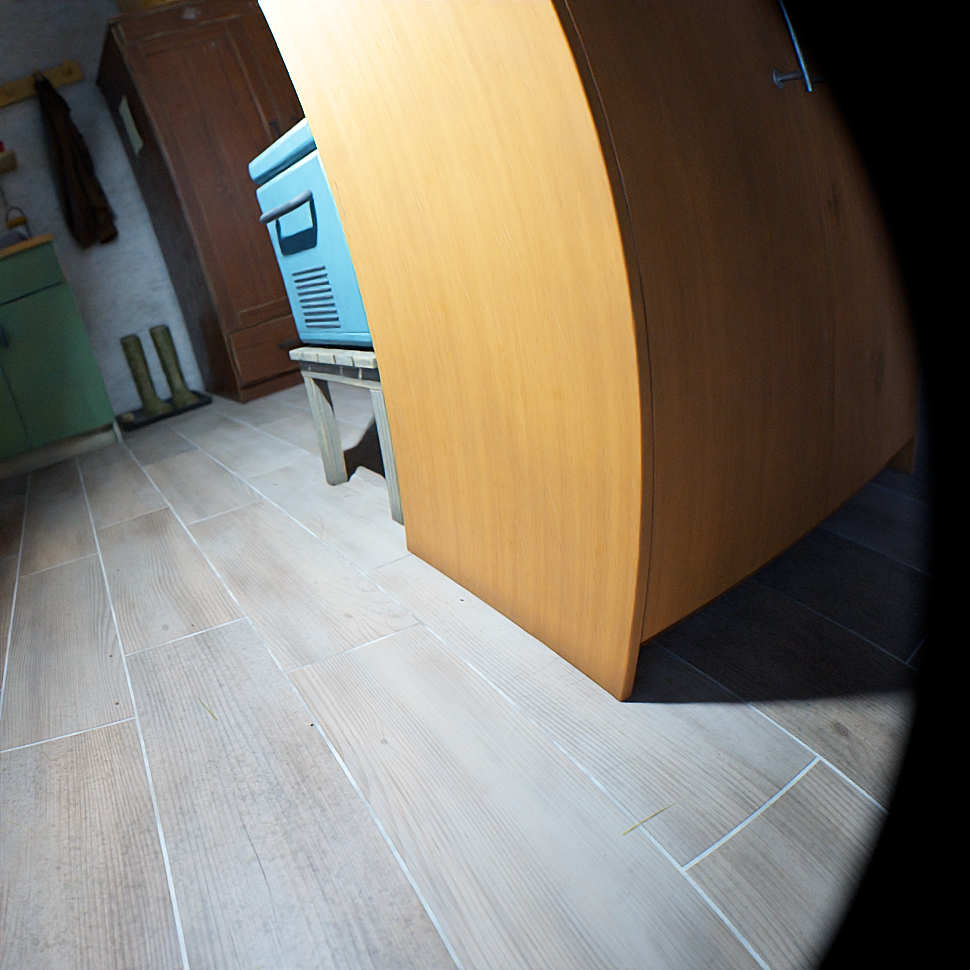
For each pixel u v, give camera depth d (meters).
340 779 0.492
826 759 0.189
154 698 0.735
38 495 1.956
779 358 0.271
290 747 0.560
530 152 0.325
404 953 0.311
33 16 2.201
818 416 0.275
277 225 0.964
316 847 0.435
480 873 0.335
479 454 0.554
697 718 0.315
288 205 0.815
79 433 2.261
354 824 0.438
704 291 0.272
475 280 0.463
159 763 0.619
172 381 2.501
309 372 1.064
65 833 0.571
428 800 0.421
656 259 0.274
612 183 0.263
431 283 0.538
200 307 2.225
